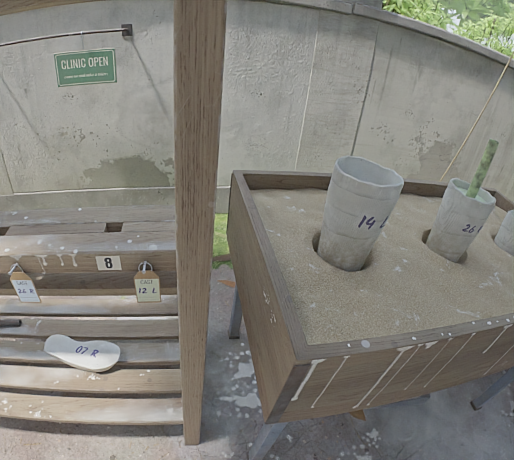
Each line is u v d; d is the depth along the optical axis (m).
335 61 1.191
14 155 1.352
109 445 0.745
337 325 0.424
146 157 1.435
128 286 0.624
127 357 0.794
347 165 0.515
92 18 1.027
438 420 0.776
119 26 1.061
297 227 0.611
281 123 1.372
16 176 1.422
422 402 0.816
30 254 0.493
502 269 0.528
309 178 0.726
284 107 1.324
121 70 1.175
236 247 0.701
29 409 0.652
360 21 1.074
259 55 1.175
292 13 1.064
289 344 0.359
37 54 1.084
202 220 0.316
